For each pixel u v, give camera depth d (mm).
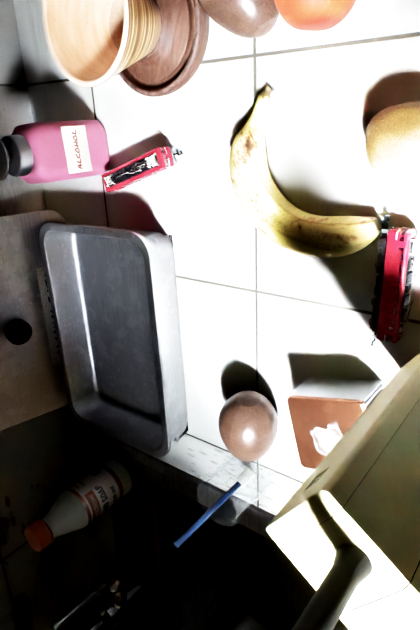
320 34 370
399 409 292
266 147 426
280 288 463
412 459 269
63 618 676
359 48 357
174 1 404
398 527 234
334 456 284
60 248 600
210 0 356
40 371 656
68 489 671
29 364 644
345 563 219
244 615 965
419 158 318
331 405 416
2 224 577
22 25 560
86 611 863
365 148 345
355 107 371
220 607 918
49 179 493
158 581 768
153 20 394
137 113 500
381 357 423
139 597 775
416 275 376
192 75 432
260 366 508
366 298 415
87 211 595
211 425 582
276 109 410
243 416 474
